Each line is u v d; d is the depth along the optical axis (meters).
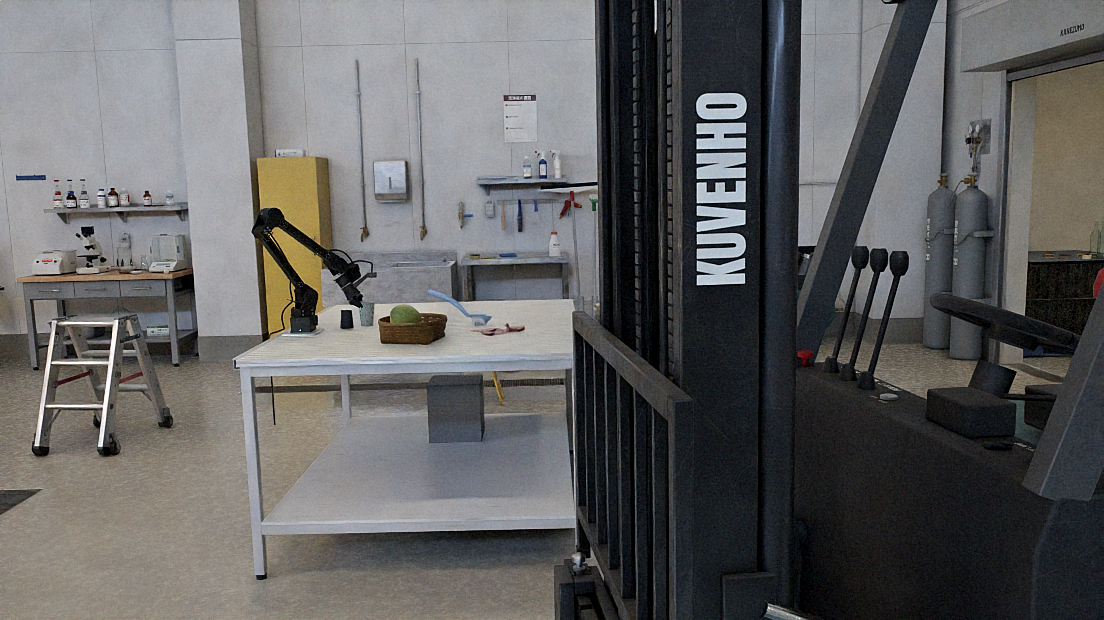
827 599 2.032
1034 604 1.314
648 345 1.987
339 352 3.445
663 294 1.917
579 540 2.227
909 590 1.666
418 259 8.368
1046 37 5.752
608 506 1.820
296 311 3.893
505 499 3.607
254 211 7.890
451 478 3.887
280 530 3.423
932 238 7.698
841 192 2.227
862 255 2.140
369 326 4.092
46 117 8.166
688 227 1.341
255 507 3.411
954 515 1.508
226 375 7.421
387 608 3.188
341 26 8.093
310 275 7.934
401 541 3.797
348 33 8.102
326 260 4.004
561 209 8.347
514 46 8.138
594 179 8.313
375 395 6.552
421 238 8.162
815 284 2.238
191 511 4.224
